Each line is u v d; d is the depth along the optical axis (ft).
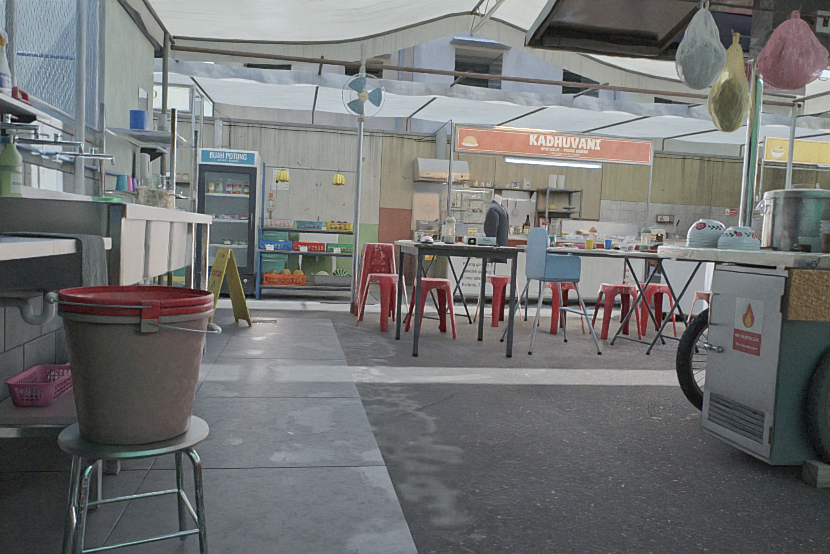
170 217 8.783
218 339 14.952
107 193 13.957
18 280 6.538
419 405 10.036
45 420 6.690
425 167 31.607
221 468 7.045
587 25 10.134
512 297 14.376
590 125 31.828
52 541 5.280
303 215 32.121
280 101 29.333
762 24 8.835
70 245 4.836
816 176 36.921
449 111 29.616
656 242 32.842
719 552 5.649
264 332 16.253
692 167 35.552
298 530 5.675
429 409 9.829
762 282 7.691
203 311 4.557
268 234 29.789
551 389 11.550
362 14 17.652
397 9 18.019
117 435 4.329
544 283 15.321
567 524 6.065
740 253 8.035
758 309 7.739
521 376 12.525
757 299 7.764
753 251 7.812
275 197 31.823
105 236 6.643
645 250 16.285
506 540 5.686
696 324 9.834
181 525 5.310
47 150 10.200
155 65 21.584
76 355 4.295
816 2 8.838
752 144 9.012
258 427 8.535
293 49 19.994
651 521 6.218
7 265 6.504
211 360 12.604
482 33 21.011
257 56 19.560
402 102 27.893
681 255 9.263
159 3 16.257
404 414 9.494
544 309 24.854
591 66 21.682
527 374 12.736
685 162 35.458
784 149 27.118
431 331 17.815
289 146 31.758
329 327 17.600
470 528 5.886
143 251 7.936
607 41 10.585
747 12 9.776
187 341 4.469
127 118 15.356
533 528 5.947
